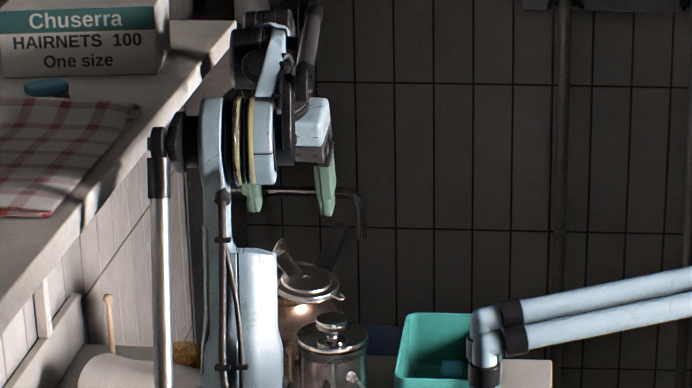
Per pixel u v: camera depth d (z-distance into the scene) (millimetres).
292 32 1466
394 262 3052
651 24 2826
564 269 2926
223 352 1118
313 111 1528
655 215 2948
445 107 2933
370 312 3095
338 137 2981
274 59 1317
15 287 976
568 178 2947
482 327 1092
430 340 1801
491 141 2943
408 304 3078
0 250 1034
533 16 2852
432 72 2914
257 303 1129
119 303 2125
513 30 2867
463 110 2930
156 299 1101
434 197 2997
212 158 1121
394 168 2988
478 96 2917
